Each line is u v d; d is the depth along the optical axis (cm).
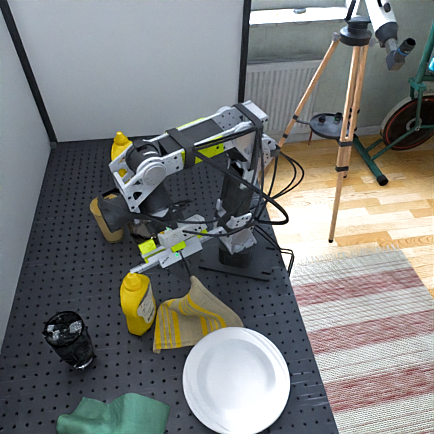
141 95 133.1
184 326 92.3
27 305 95.7
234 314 89.2
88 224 114.5
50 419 78.0
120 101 133.7
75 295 97.9
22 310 94.8
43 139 132.0
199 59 126.7
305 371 85.4
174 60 125.7
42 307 95.4
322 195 236.8
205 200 122.1
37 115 128.2
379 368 163.5
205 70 129.8
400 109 229.6
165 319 92.9
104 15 112.7
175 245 73.3
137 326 87.2
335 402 153.9
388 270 198.3
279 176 248.5
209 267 103.1
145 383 83.2
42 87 126.0
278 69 222.0
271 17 211.1
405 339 172.6
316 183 244.3
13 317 93.6
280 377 81.6
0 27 104.9
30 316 93.7
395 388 157.9
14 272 98.9
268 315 94.7
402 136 242.1
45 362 86.0
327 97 252.5
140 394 81.6
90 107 133.7
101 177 129.0
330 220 222.6
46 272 102.6
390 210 228.7
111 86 129.2
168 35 119.6
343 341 171.7
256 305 96.6
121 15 113.4
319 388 82.9
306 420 78.5
